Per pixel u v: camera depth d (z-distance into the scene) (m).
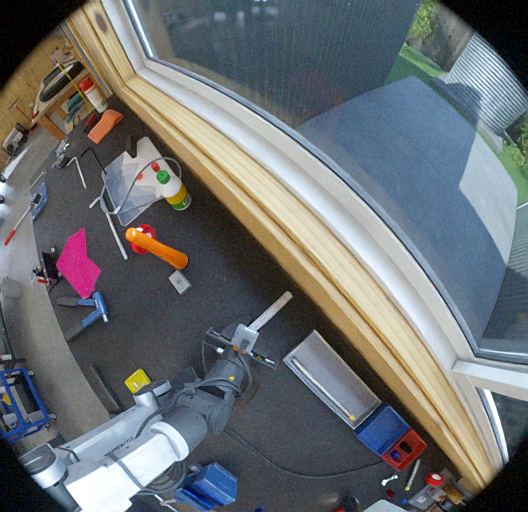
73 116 1.561
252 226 0.343
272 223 0.280
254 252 0.495
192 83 0.286
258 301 0.473
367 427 0.376
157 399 0.279
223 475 0.358
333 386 0.428
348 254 0.256
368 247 0.245
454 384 0.203
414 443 0.372
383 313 0.241
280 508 0.343
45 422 0.935
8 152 1.877
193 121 0.306
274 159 0.271
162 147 0.568
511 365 0.108
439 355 0.214
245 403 0.425
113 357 0.444
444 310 0.197
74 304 0.449
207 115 0.294
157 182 0.537
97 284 0.484
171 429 0.179
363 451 0.384
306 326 0.460
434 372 0.220
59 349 1.286
